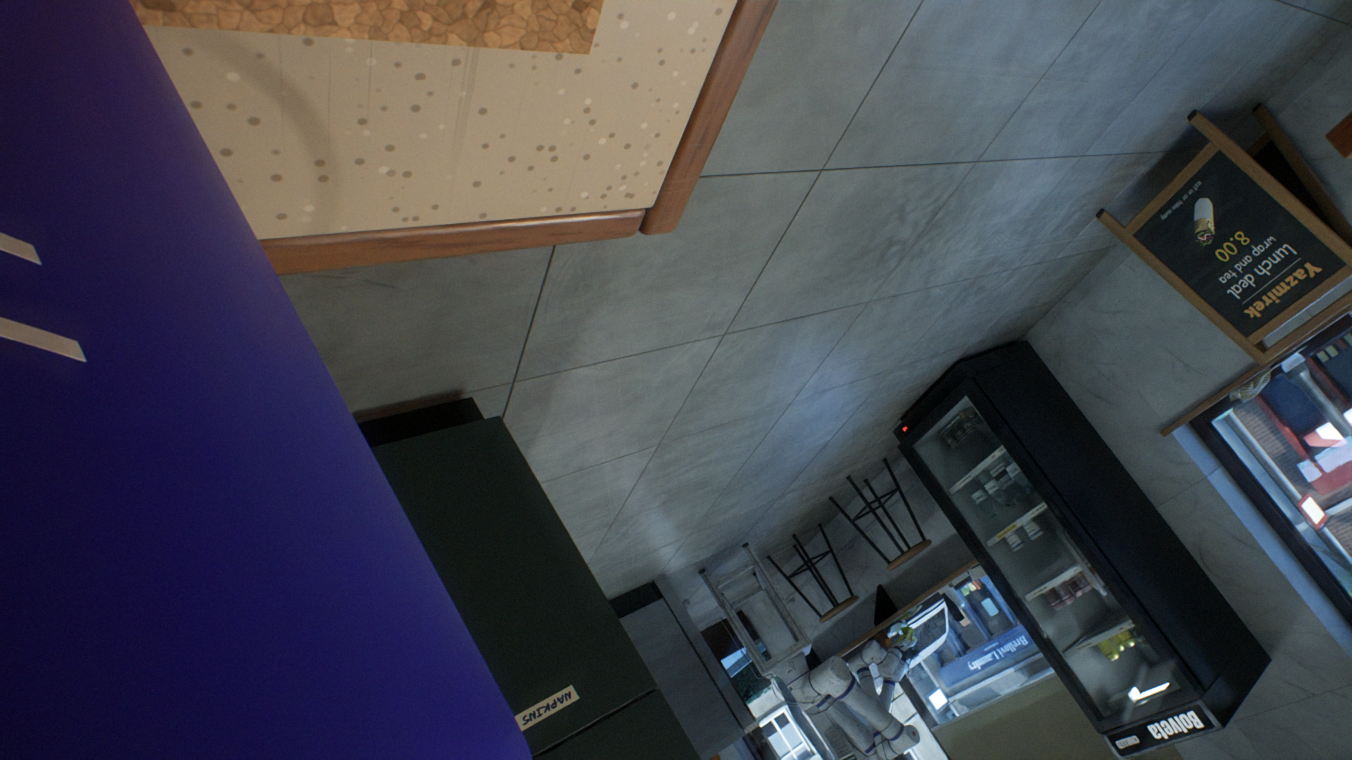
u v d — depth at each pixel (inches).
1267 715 147.44
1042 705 194.22
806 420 122.25
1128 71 81.33
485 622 52.37
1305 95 114.03
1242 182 104.12
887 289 94.85
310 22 4.38
